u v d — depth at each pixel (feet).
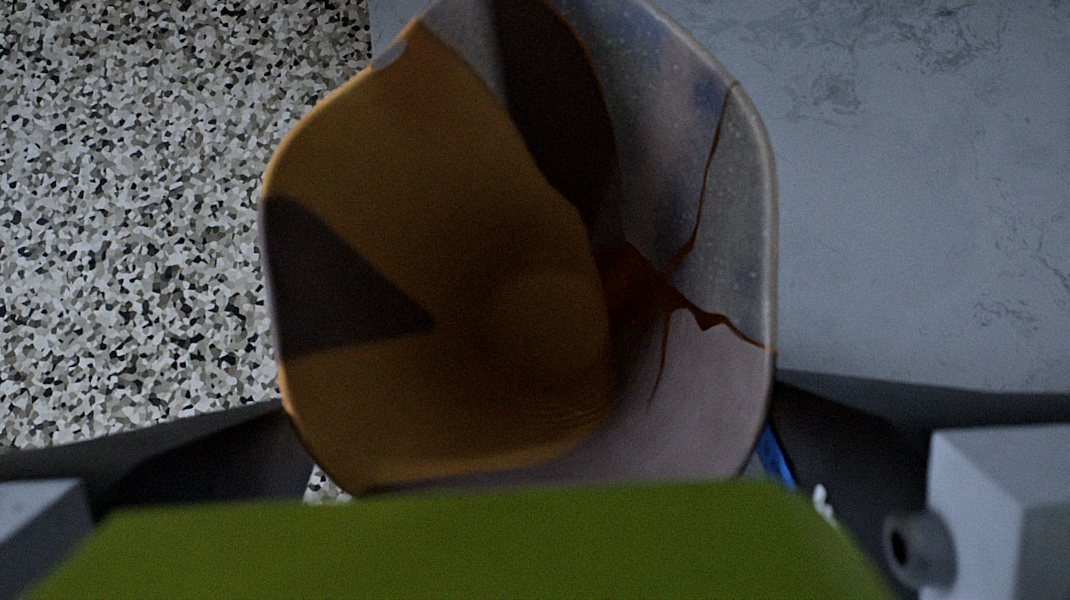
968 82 0.740
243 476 0.294
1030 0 0.754
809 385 0.298
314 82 0.809
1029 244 0.701
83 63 0.837
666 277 0.474
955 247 0.706
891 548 0.197
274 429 0.328
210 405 0.740
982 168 0.720
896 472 0.211
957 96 0.738
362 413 0.379
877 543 0.227
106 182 0.803
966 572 0.179
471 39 0.405
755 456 0.679
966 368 0.681
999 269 0.698
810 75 0.755
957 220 0.711
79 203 0.800
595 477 0.367
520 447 0.430
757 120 0.342
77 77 0.834
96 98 0.826
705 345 0.389
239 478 0.290
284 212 0.377
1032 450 0.177
